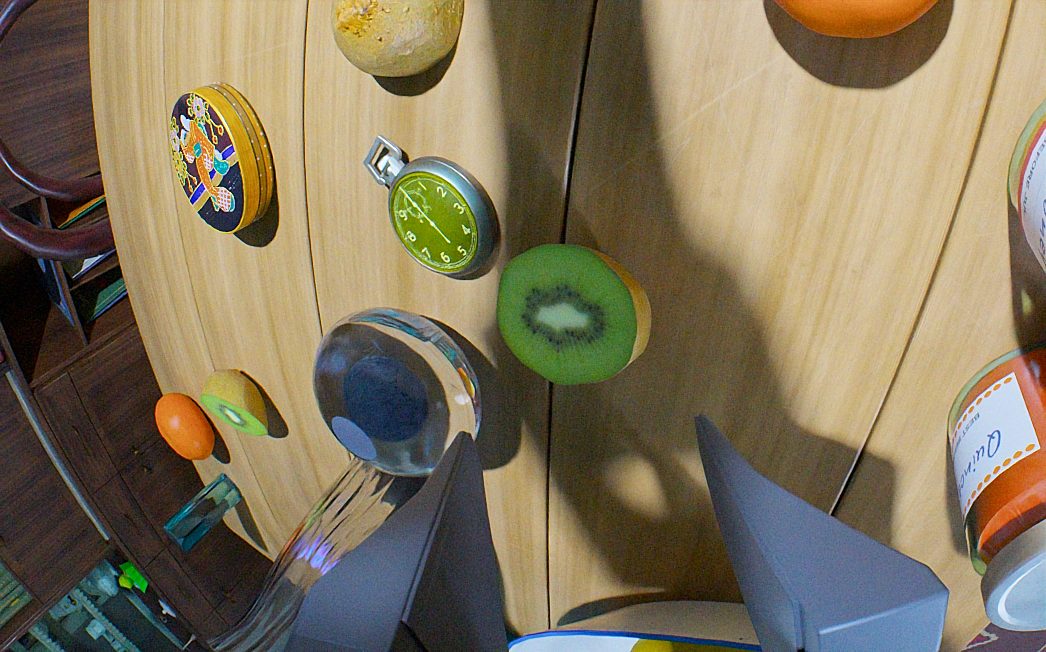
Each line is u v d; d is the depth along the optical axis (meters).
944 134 0.228
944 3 0.221
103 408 0.838
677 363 0.255
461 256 0.246
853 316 0.243
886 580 0.074
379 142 0.247
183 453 0.287
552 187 0.248
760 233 0.241
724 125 0.236
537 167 0.247
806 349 0.247
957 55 0.224
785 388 0.251
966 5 0.221
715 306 0.248
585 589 0.295
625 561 0.284
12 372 0.545
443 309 0.265
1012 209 0.229
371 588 0.063
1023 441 0.182
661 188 0.243
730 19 0.230
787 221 0.239
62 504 0.559
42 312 0.805
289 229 0.273
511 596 0.309
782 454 0.258
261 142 0.259
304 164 0.266
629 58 0.236
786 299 0.244
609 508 0.276
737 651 0.223
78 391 0.754
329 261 0.272
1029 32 0.219
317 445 0.306
